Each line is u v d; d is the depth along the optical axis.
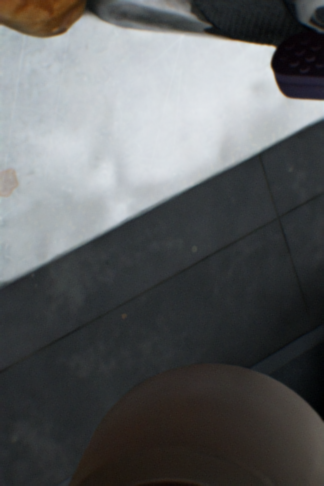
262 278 1.690
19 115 0.509
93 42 0.520
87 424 1.593
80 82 0.520
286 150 1.673
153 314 1.614
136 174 0.541
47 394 1.557
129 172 0.539
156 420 0.220
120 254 1.574
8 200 0.513
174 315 1.630
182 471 0.196
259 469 0.198
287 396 0.266
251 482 0.197
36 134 0.514
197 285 1.640
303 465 0.224
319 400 1.775
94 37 0.520
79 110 0.522
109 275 1.572
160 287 1.612
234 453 0.199
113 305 1.582
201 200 1.620
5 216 0.514
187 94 0.547
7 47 0.502
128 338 1.602
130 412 0.241
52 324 1.544
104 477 0.199
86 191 0.530
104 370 1.592
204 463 0.197
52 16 0.450
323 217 1.724
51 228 0.525
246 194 1.654
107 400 1.602
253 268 1.680
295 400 0.268
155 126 0.542
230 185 1.639
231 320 1.677
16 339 1.523
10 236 0.517
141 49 0.532
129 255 1.581
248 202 1.657
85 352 1.574
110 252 1.567
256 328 1.700
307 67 0.335
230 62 0.555
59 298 1.542
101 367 1.589
